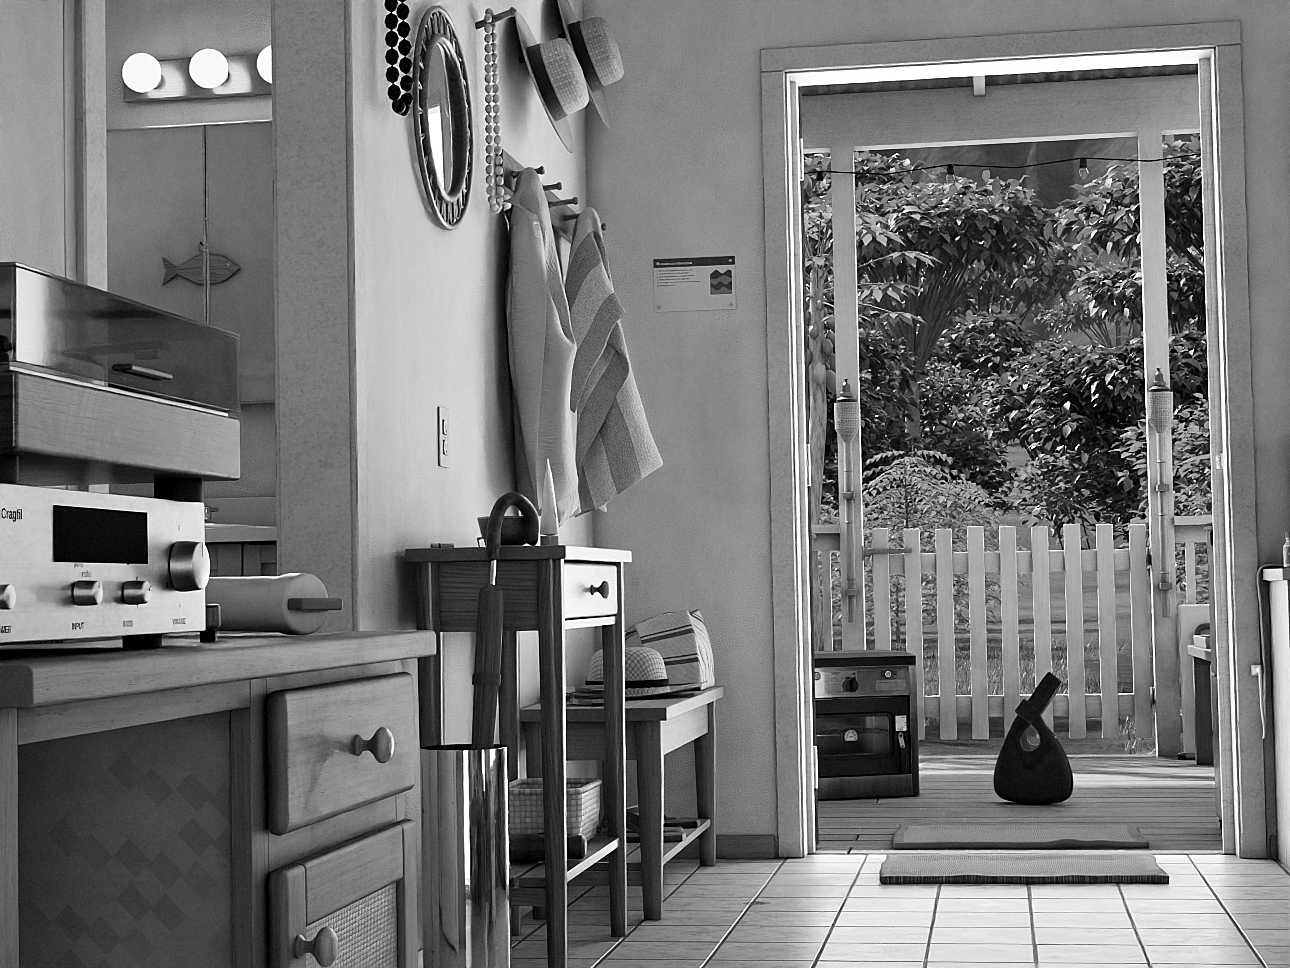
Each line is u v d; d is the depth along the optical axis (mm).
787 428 5571
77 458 1491
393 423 3800
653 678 4949
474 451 4386
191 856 1866
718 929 4399
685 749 5591
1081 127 8653
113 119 5283
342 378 3540
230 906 1858
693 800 5582
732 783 5567
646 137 5677
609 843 4233
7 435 1396
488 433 4511
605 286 5174
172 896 1867
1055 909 4580
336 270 3550
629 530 5640
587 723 4585
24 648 1815
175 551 1734
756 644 5573
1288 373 5385
